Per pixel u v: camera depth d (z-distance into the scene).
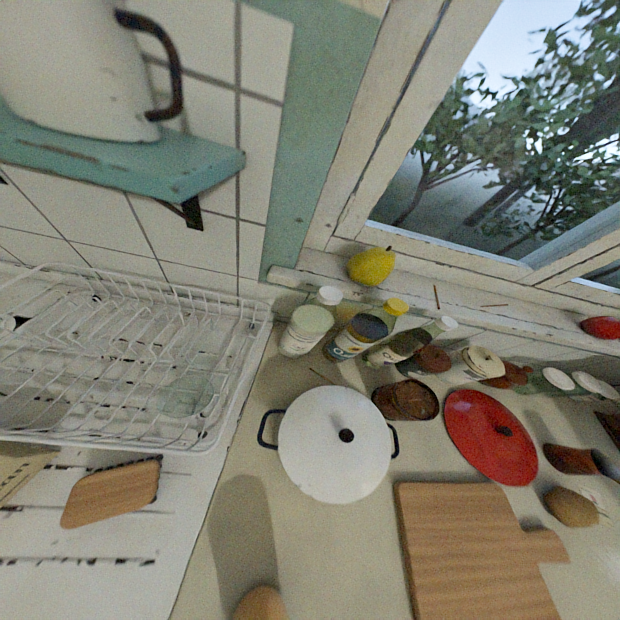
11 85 0.117
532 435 0.510
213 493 0.310
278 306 0.501
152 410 0.356
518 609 0.290
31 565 0.232
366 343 0.387
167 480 0.305
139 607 0.232
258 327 0.532
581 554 0.366
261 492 0.321
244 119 0.201
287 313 0.527
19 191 0.293
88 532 0.257
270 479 0.334
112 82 0.126
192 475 0.315
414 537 0.316
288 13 0.152
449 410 0.488
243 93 0.185
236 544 0.279
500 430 0.452
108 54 0.118
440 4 0.189
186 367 0.401
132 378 0.384
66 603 0.223
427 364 0.465
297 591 0.265
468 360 0.482
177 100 0.140
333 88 0.183
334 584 0.276
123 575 0.243
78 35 0.108
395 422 0.448
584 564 0.357
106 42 0.115
